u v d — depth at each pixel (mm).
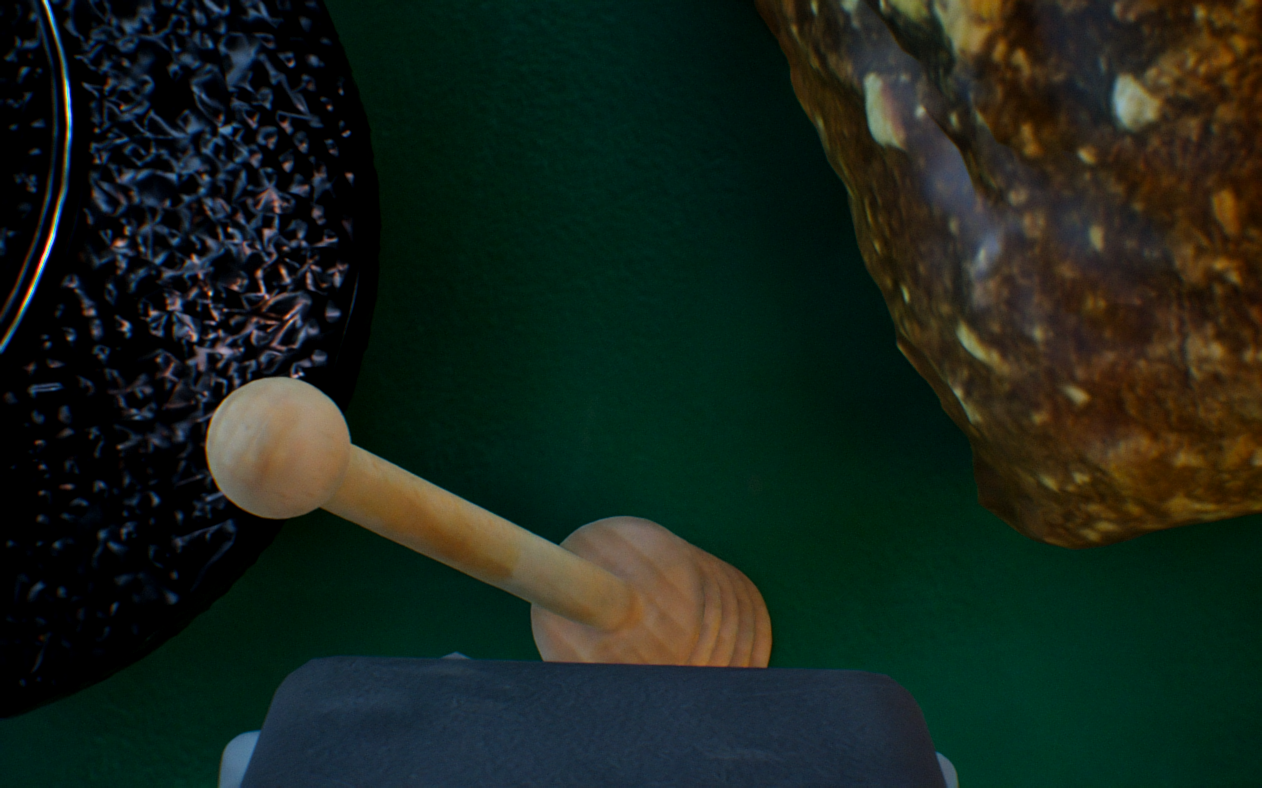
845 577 356
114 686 389
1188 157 285
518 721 141
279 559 385
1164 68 281
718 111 377
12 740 392
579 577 321
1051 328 298
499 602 372
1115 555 345
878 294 363
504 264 383
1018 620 348
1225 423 298
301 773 132
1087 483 310
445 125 391
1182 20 280
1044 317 298
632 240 377
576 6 388
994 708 346
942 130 300
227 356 345
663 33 383
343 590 380
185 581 351
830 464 360
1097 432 304
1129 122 285
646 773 134
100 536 345
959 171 300
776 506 362
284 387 264
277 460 261
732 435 366
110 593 348
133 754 385
